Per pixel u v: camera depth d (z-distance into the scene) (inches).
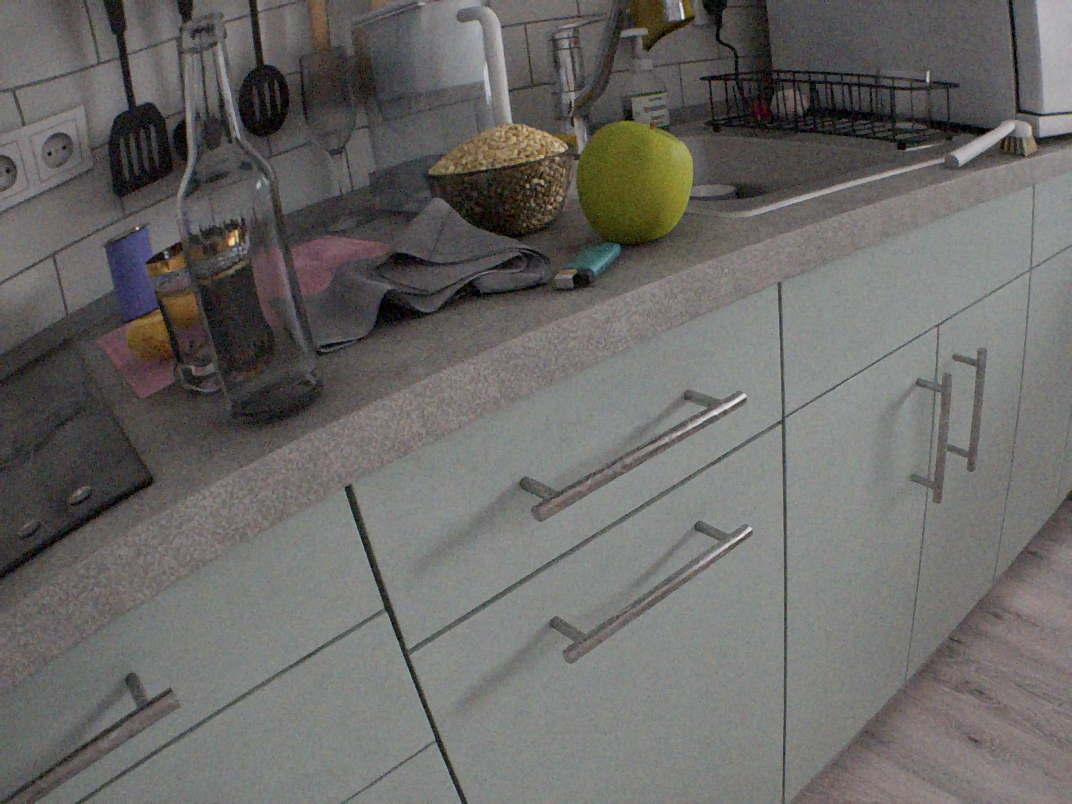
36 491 15.55
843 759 52.33
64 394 21.20
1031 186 39.76
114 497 14.62
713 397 25.07
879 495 37.62
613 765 30.00
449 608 21.95
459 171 25.22
